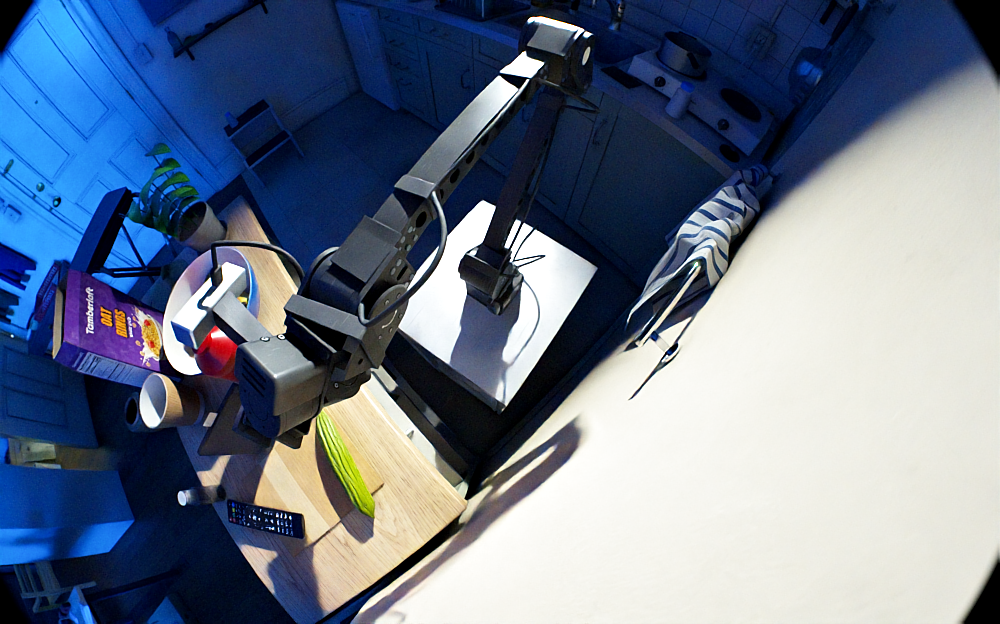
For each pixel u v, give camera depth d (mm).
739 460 107
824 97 397
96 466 1100
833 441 66
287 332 236
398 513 434
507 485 480
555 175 1357
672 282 543
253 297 453
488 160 1654
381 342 264
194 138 1395
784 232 245
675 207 976
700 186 837
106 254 596
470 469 869
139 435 1228
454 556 325
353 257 235
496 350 701
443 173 263
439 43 1163
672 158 848
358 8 1244
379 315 213
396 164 1820
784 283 182
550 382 1401
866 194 118
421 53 1302
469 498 663
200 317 196
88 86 560
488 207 824
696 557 83
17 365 635
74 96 514
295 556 394
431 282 753
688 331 339
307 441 462
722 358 202
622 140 948
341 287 231
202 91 1218
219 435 346
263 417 205
